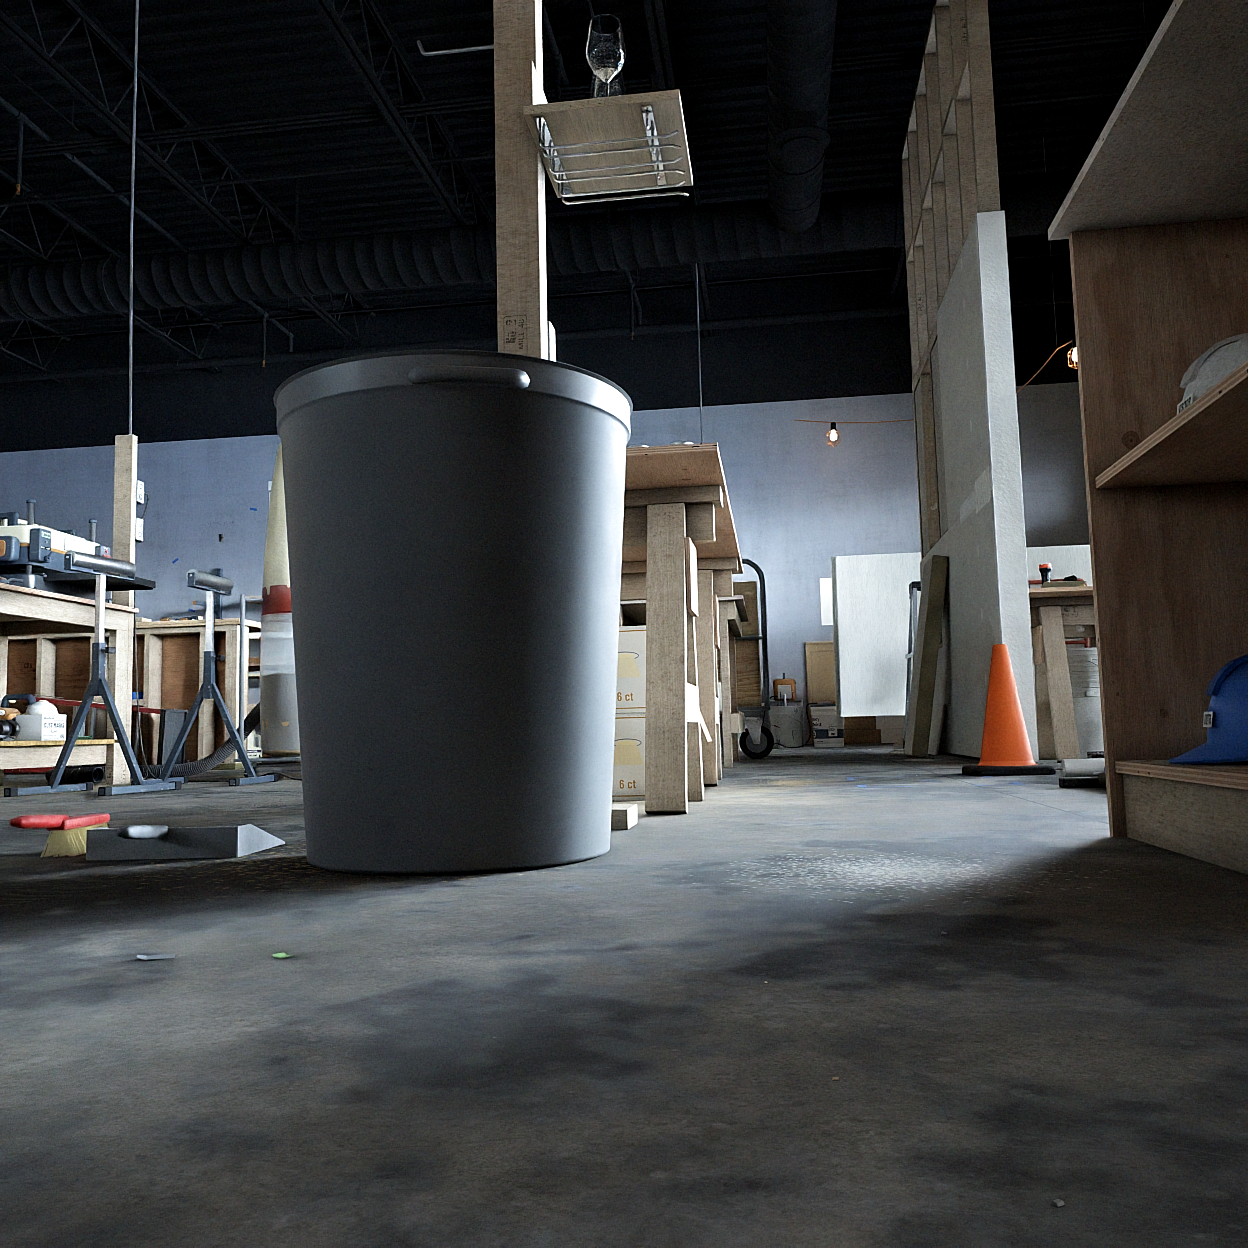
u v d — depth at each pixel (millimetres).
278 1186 443
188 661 7014
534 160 2186
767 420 10508
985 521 4859
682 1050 617
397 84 7276
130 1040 665
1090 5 6655
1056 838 1678
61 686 7125
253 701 10981
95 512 11437
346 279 8223
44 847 1756
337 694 1459
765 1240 386
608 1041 639
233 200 8863
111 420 11514
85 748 4675
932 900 1119
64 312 8639
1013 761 3714
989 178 4819
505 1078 575
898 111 7740
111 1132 509
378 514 1435
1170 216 1727
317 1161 468
